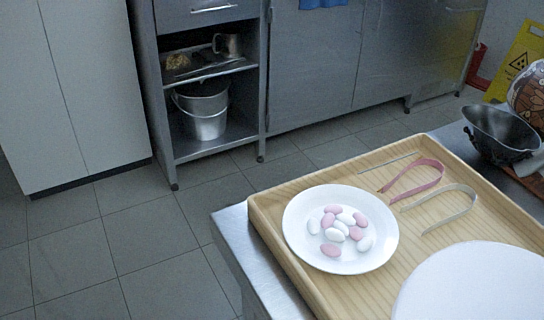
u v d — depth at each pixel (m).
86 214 1.558
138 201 1.628
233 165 1.824
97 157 1.599
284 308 0.322
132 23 1.421
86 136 1.517
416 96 2.174
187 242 1.463
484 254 0.345
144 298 1.263
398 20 1.706
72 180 1.598
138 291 1.284
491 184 0.405
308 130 2.055
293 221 0.377
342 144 1.963
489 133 0.492
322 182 0.430
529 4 2.163
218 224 0.396
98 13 1.264
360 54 1.718
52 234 1.463
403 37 1.788
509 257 0.340
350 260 0.347
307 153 1.902
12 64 1.204
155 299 1.263
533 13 2.160
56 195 1.639
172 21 1.232
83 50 1.313
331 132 2.044
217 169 1.800
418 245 0.367
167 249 1.434
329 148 1.935
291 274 0.334
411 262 0.351
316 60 1.615
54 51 1.259
